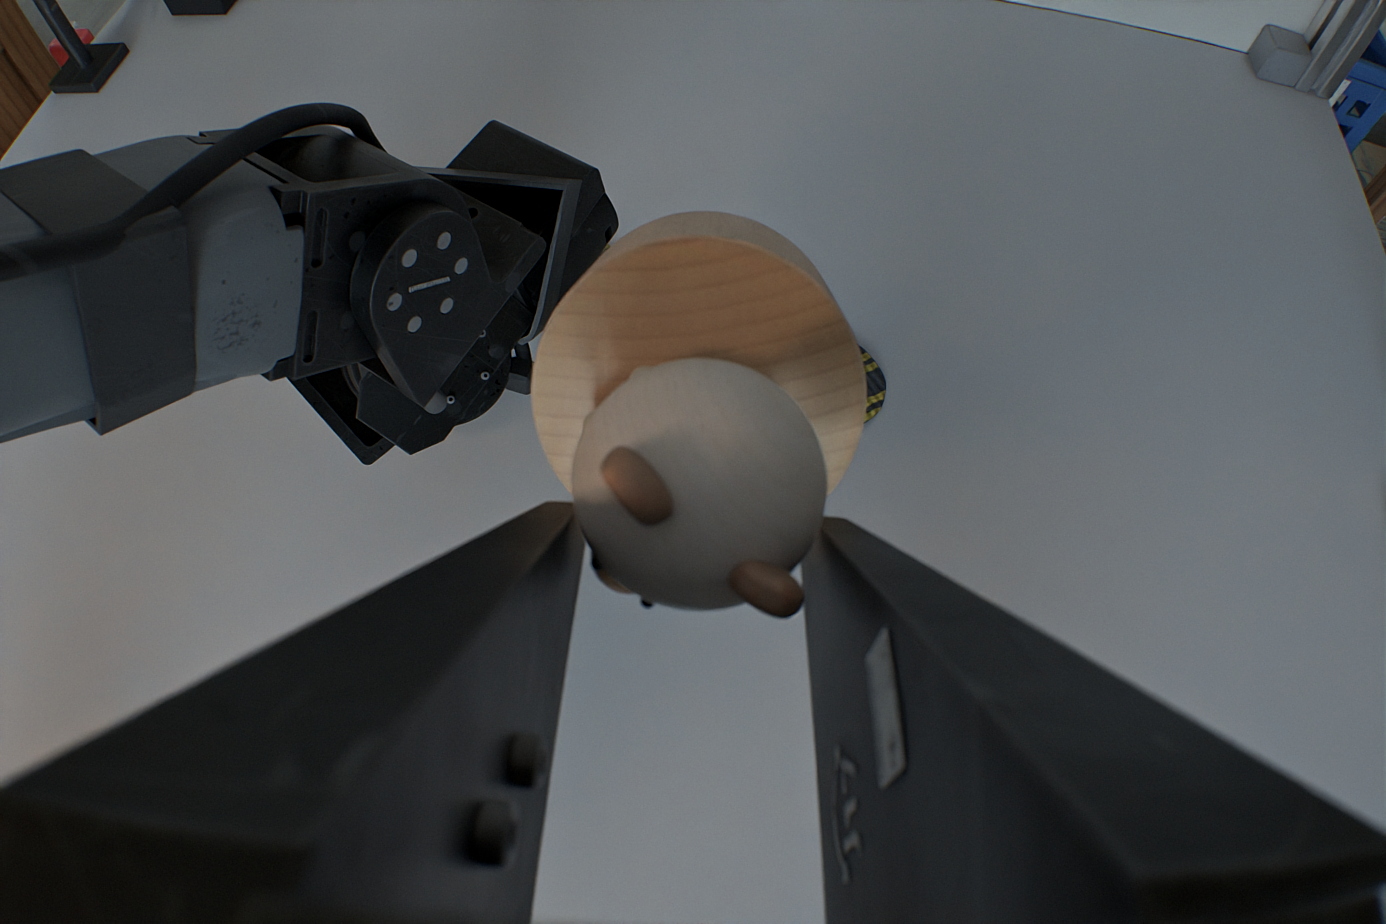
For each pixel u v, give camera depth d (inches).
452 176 10.76
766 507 3.90
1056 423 17.70
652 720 14.88
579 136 21.81
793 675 15.24
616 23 24.13
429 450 17.45
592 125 22.01
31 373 5.47
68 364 5.75
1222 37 23.91
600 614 15.79
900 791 2.72
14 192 5.48
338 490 17.02
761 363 5.77
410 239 8.17
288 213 7.09
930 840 2.36
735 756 14.58
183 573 16.15
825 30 23.96
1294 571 16.05
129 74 23.86
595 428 4.17
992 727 1.98
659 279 5.53
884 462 17.28
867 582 3.39
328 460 17.35
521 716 3.22
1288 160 21.79
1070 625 15.63
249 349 7.37
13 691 14.89
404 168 8.45
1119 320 18.99
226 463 17.32
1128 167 21.40
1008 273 19.62
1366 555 16.18
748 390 4.05
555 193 11.32
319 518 16.73
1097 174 21.25
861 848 3.17
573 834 13.98
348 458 17.37
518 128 21.99
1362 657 15.15
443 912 2.10
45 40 46.42
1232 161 21.66
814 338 5.66
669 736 14.75
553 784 14.36
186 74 23.66
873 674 3.16
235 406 17.99
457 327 9.80
